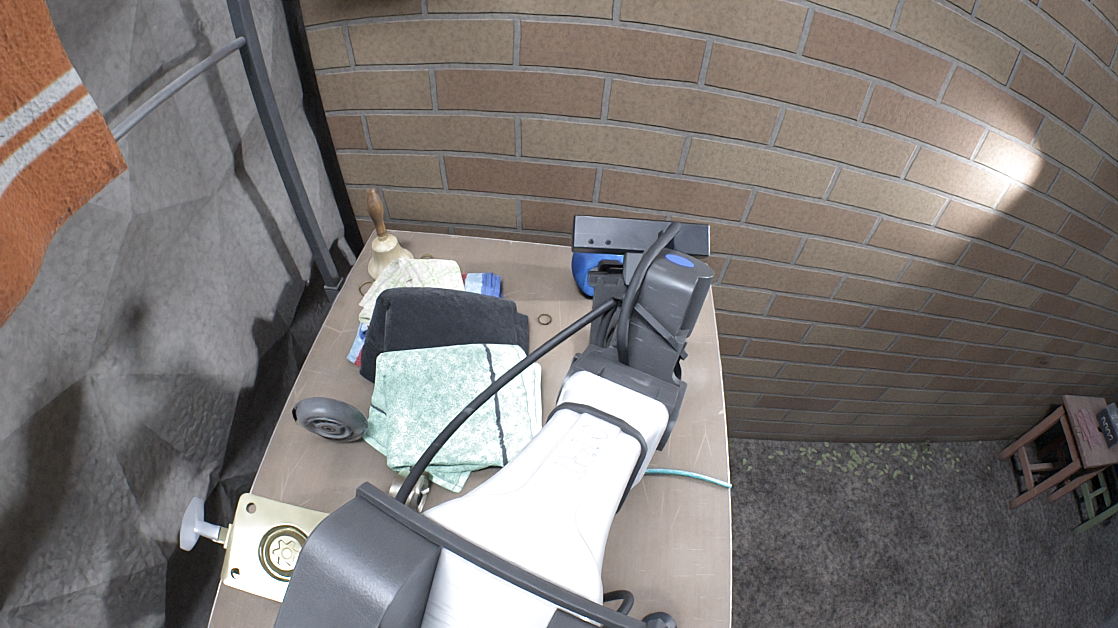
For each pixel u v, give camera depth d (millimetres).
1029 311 764
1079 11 271
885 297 827
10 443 199
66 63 106
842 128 582
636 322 326
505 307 655
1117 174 421
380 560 99
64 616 218
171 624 391
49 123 109
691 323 339
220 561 521
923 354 949
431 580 115
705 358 665
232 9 368
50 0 172
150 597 353
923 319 856
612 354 340
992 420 1176
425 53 592
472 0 527
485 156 724
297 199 585
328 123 696
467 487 532
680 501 525
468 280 717
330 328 679
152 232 394
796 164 648
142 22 306
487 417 561
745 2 478
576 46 566
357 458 546
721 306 921
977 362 942
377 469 539
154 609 357
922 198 634
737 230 768
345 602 92
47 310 264
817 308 885
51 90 104
